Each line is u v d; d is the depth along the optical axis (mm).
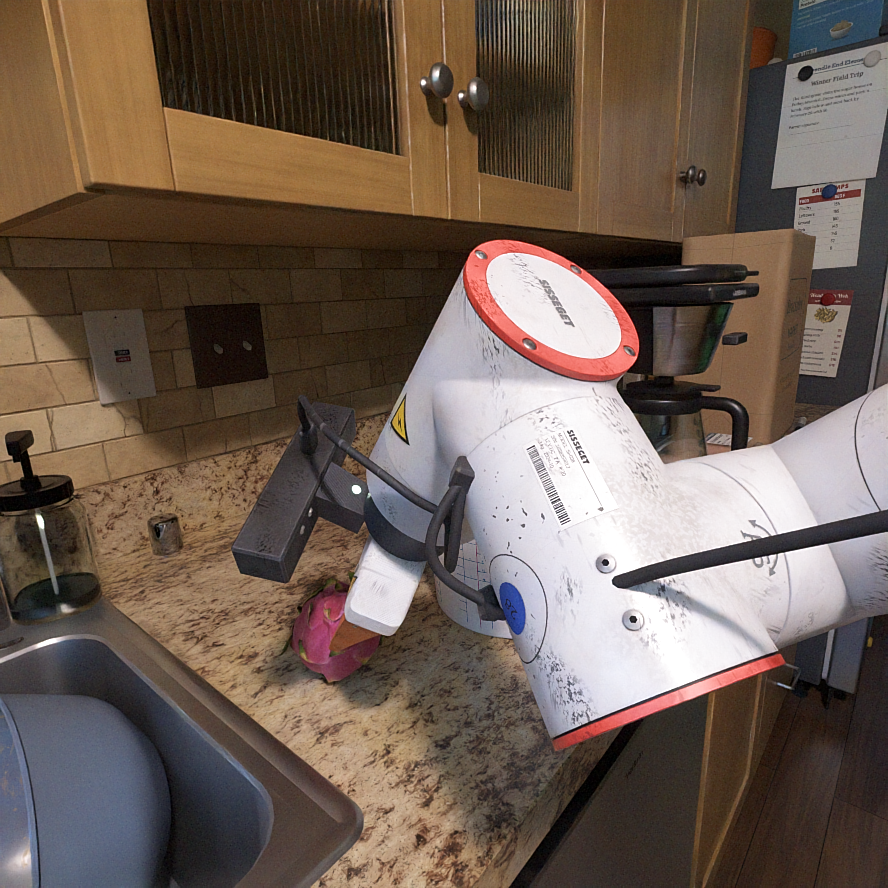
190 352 799
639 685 159
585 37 823
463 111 651
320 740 430
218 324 816
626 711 159
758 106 1444
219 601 634
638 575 165
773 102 1422
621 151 972
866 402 194
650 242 1155
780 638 197
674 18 1056
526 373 209
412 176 605
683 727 770
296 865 332
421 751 415
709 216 1361
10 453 544
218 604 627
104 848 403
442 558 558
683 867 903
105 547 739
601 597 172
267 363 894
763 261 975
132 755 455
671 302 611
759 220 1498
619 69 926
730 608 171
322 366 978
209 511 842
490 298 213
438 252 1156
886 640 1995
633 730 621
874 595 196
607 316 239
